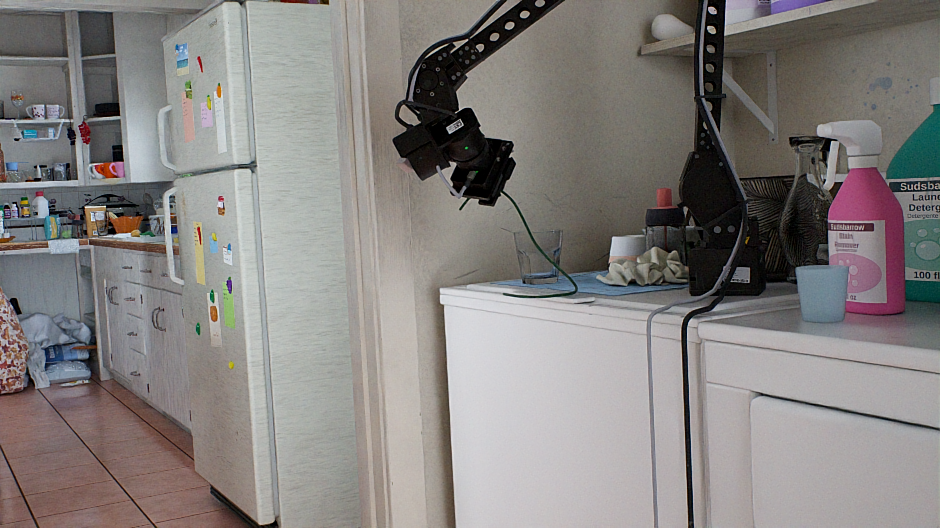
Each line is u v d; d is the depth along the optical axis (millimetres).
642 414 1367
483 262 1970
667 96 2185
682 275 1611
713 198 1410
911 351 966
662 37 2070
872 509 1010
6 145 6739
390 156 1844
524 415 1631
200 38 3168
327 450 3143
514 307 1624
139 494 3831
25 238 6797
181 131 3465
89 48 6976
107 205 6732
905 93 1894
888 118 1931
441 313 1928
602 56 2094
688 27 2077
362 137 1836
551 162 2041
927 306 1251
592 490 1483
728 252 1414
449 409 1944
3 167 6564
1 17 6696
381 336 1850
